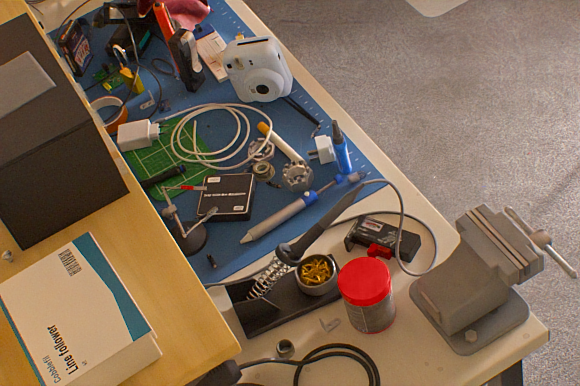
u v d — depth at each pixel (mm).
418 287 1412
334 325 1464
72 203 1176
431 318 1424
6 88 1176
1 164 1091
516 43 3078
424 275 1406
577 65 2963
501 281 1370
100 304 1043
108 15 1931
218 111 1819
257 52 1713
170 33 1799
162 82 1905
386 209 1590
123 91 1911
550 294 2468
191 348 1044
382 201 1603
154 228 1165
